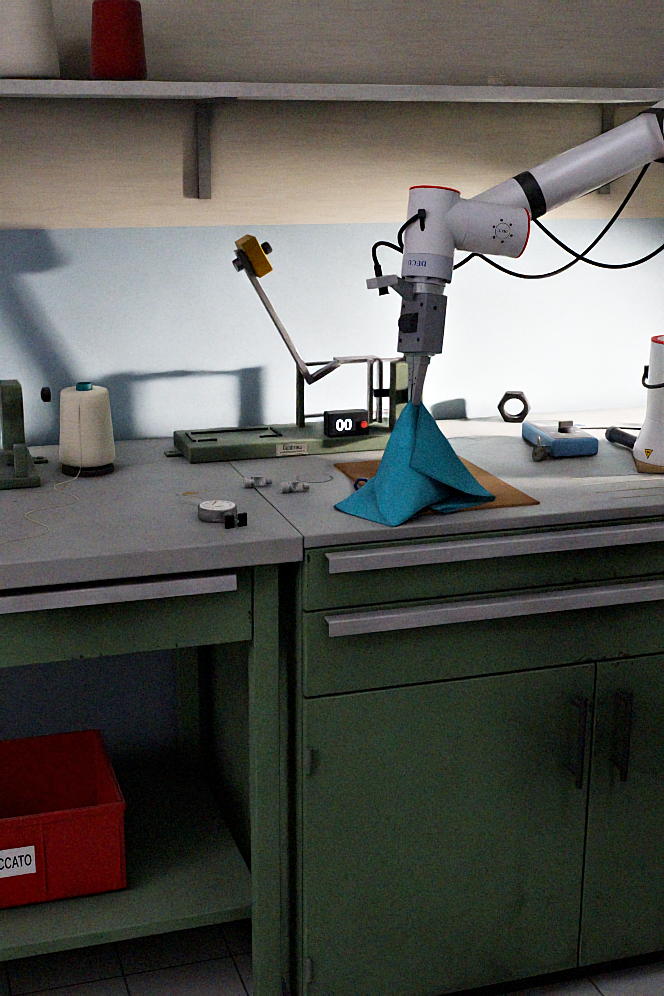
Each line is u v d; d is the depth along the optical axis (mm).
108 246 2472
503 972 2300
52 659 1936
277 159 2525
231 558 1948
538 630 2141
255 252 2379
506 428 2681
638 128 2184
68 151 2407
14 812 2500
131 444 2535
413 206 2034
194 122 2461
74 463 2289
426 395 2745
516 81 2629
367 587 2028
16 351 2471
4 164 2380
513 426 2700
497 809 2207
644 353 2875
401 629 2064
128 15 2245
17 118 2366
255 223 2544
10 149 2376
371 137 2569
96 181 2435
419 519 2058
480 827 2206
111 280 2490
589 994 2376
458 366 2750
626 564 2159
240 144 2497
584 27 2642
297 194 2554
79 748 2506
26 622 1910
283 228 2563
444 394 2757
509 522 2073
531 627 2135
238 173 2510
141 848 2427
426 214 2021
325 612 2017
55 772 2504
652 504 2146
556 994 2376
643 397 2902
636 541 2123
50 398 2296
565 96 2399
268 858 2133
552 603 2105
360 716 2082
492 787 2193
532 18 2605
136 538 1957
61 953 2488
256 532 1989
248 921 2591
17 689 2642
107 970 2439
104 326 2508
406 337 2067
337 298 2633
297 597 2035
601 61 2672
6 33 2198
